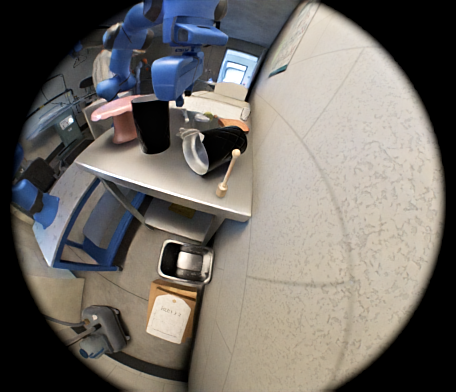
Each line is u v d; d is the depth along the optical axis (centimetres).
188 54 10.5
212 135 19.2
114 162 19.4
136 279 60.9
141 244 77.6
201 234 79.0
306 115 13.7
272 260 14.9
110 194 60.0
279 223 16.5
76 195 22.4
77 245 33.3
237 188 25.8
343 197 7.1
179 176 23.0
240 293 19.6
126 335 25.8
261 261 17.6
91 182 28.4
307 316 5.5
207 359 14.7
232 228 43.6
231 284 26.0
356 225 5.3
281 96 25.2
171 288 57.4
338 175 7.9
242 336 11.3
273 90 34.4
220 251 52.3
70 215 18.2
